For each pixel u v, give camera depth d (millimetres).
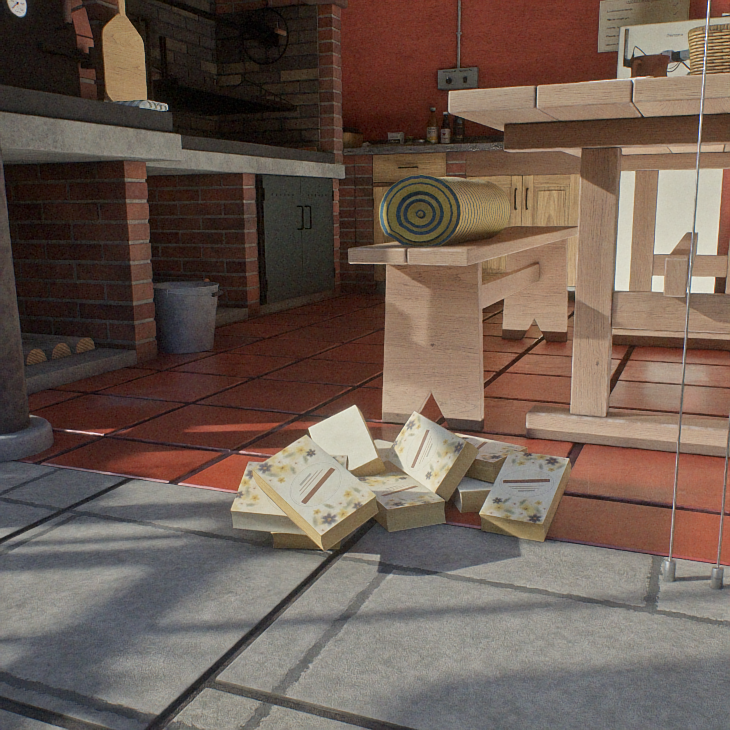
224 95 3799
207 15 4106
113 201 2781
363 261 1812
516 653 999
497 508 1356
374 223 4938
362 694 919
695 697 907
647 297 1763
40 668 977
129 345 2866
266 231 4069
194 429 2018
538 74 5008
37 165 2879
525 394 2351
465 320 1937
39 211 2909
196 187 3990
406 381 2025
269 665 978
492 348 3103
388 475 1539
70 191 2839
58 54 2388
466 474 1520
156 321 3052
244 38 4793
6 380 1794
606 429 1834
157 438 1943
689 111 1590
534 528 1317
